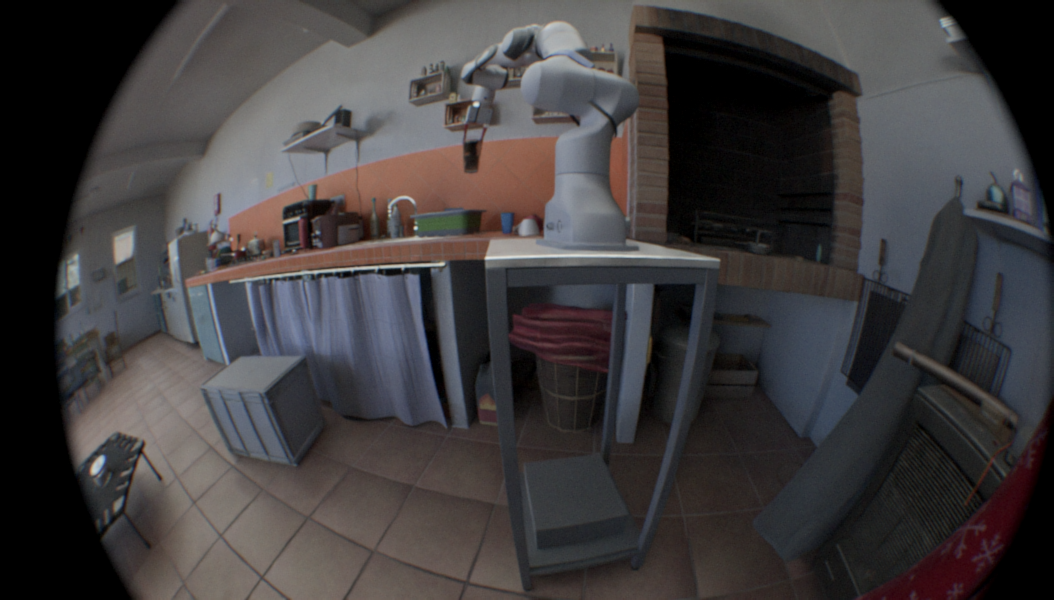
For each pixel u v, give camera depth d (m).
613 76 0.487
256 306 1.363
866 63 0.500
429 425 1.519
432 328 1.756
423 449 1.338
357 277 1.263
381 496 1.028
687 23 0.724
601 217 0.499
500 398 0.481
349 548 0.760
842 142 0.834
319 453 1.187
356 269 1.242
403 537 0.865
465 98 1.597
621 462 1.302
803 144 1.146
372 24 1.346
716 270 0.478
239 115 1.643
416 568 0.757
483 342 1.709
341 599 0.561
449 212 1.385
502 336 0.447
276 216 2.015
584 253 0.452
